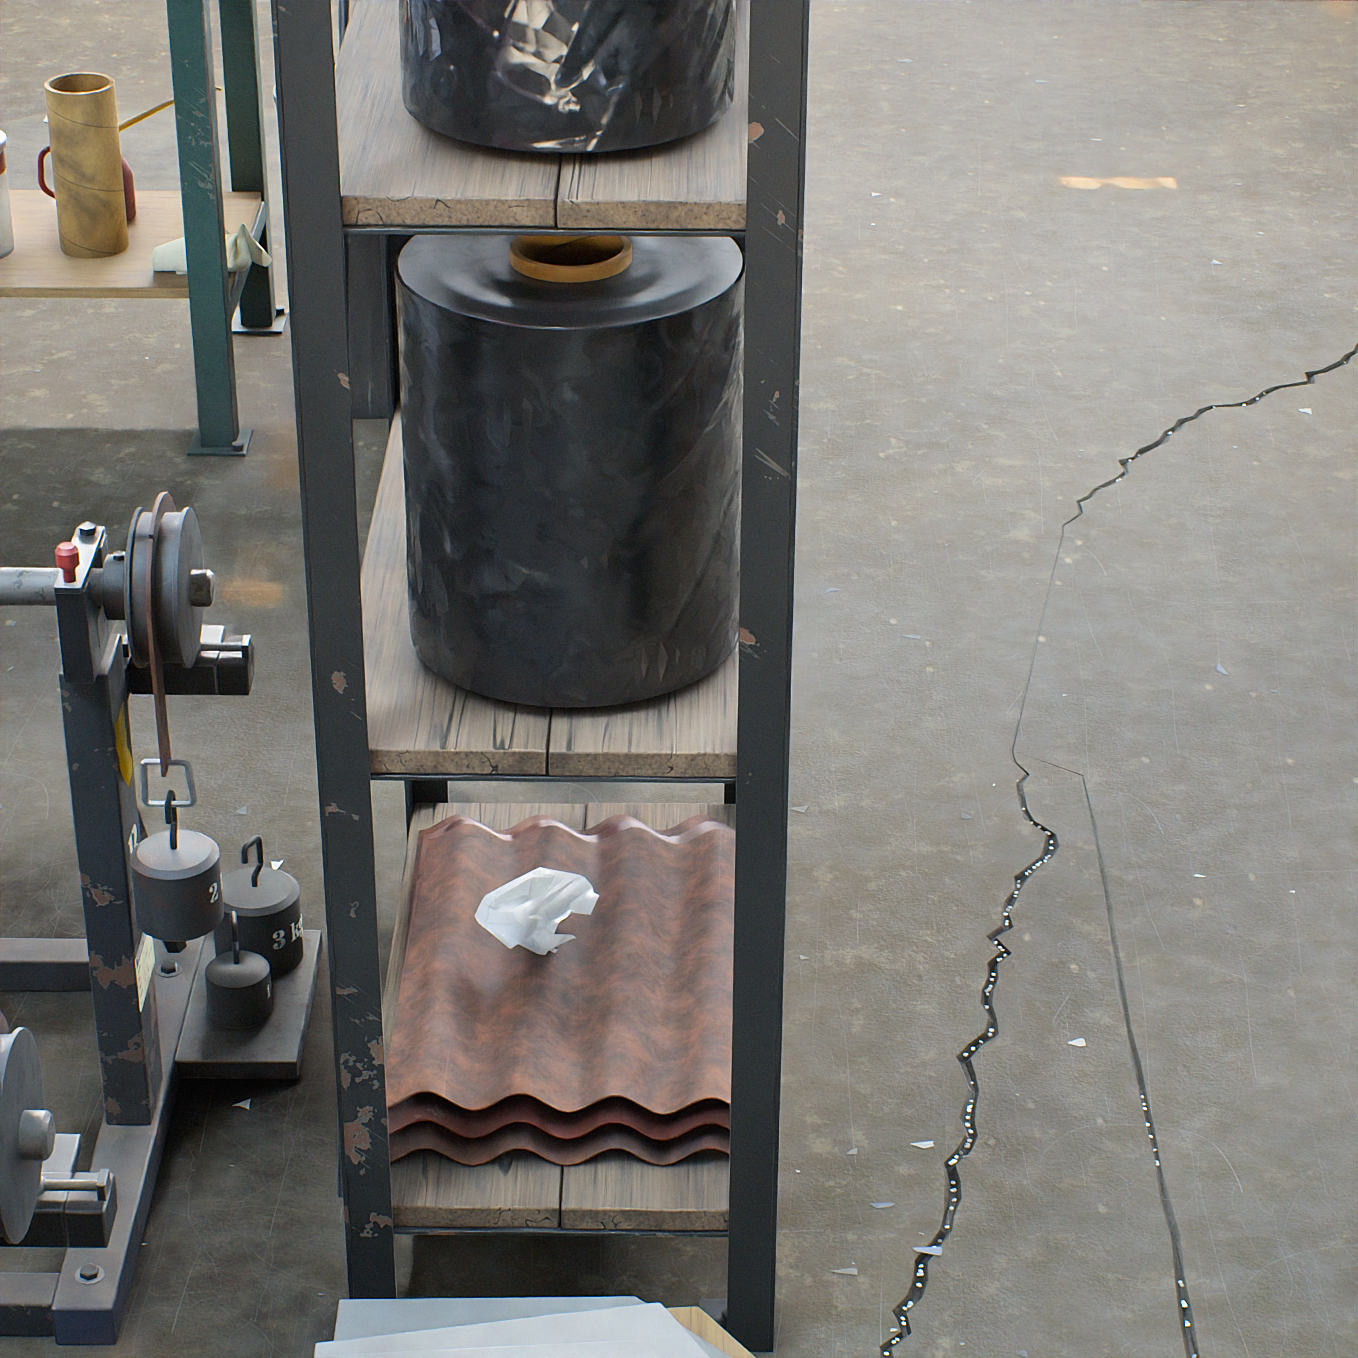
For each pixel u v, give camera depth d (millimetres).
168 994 2850
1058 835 3170
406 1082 2490
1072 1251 2602
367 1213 2424
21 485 3869
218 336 3879
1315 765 3294
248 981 2782
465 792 3237
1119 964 2971
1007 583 3653
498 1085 2489
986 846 3151
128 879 2557
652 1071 2515
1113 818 3199
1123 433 4020
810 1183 2678
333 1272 2574
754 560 2139
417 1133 2483
